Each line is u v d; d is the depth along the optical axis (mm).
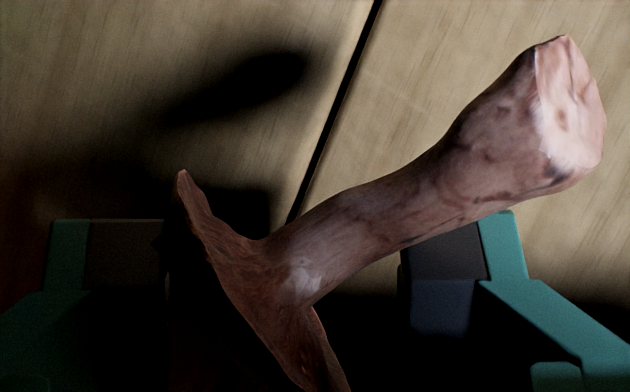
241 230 290
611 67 248
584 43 248
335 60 268
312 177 280
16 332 201
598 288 265
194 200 219
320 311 291
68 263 213
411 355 217
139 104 288
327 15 264
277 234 216
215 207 291
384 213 209
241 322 199
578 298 267
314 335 217
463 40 256
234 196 288
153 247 216
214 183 288
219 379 309
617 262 261
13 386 192
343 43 266
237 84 277
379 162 272
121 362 216
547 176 201
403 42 261
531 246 267
